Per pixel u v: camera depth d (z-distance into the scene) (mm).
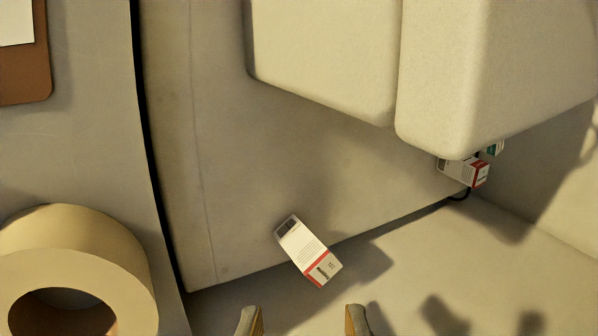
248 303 338
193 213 268
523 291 350
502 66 87
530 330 290
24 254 114
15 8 105
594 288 337
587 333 270
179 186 251
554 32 105
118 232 173
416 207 472
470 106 86
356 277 387
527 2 83
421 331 305
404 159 404
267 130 276
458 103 86
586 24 133
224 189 276
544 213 480
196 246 282
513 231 483
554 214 462
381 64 112
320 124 306
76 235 140
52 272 126
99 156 163
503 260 412
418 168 431
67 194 158
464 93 85
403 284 375
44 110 135
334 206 364
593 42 154
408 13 91
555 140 444
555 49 112
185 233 271
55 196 154
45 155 143
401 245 451
